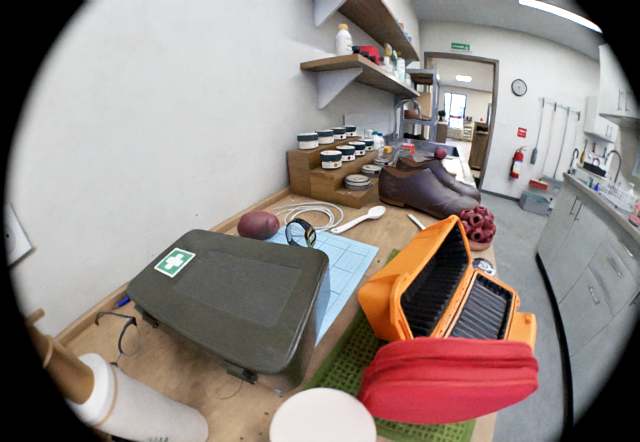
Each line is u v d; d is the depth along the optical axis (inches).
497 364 2.40
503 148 90.67
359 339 8.86
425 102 74.28
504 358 2.45
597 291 17.74
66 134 4.94
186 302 7.07
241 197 19.63
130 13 4.92
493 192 104.79
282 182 24.56
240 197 19.51
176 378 6.13
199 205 15.61
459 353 2.91
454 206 17.62
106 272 8.79
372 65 20.95
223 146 16.28
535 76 60.02
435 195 18.40
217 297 7.56
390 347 3.87
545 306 35.78
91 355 2.15
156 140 10.91
